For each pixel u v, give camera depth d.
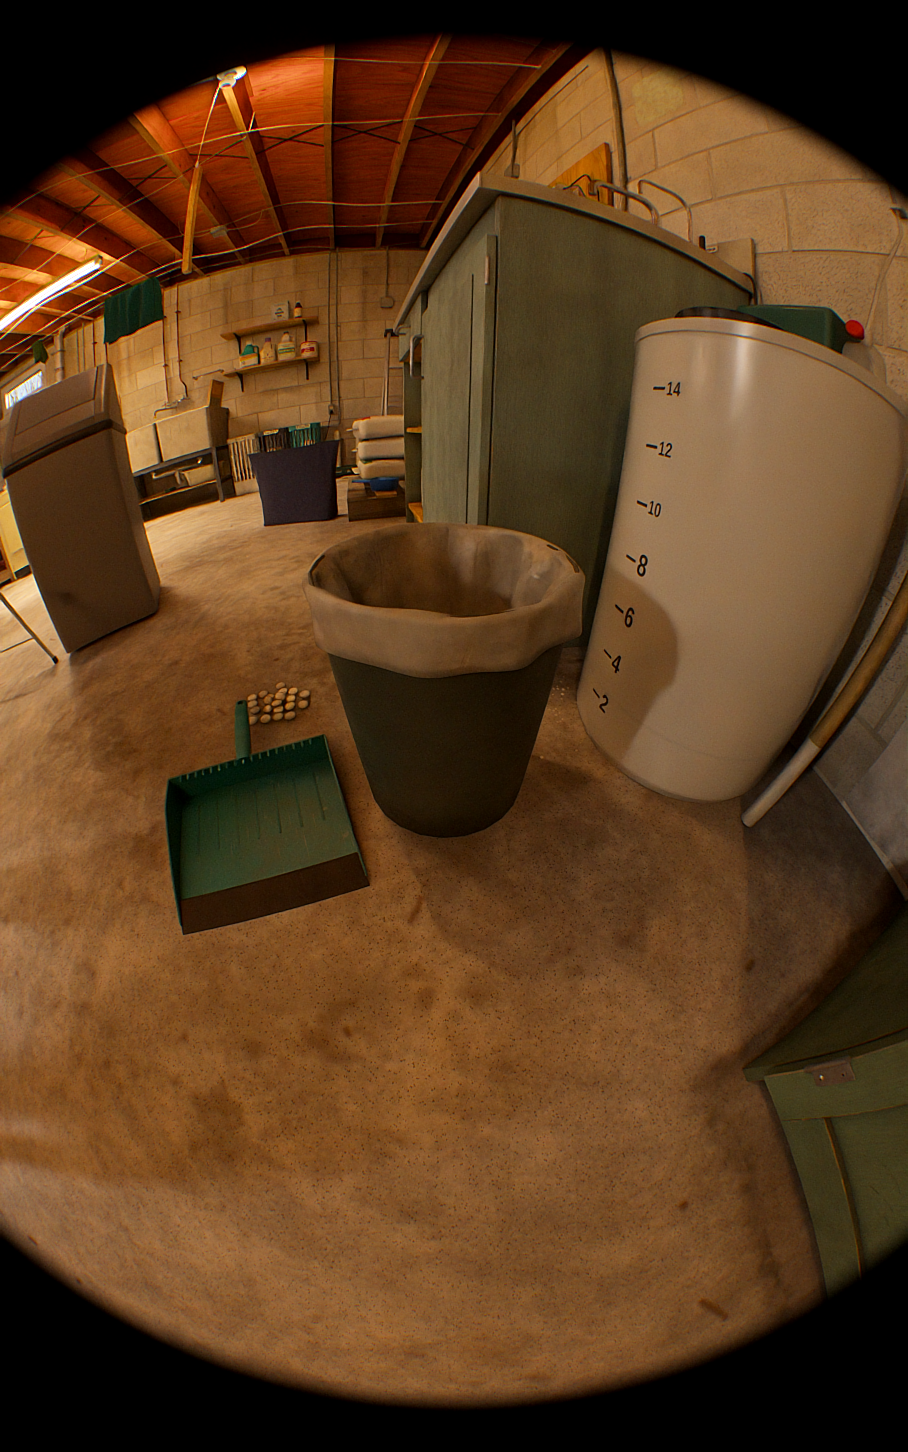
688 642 0.375
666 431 0.289
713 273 0.276
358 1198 0.159
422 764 0.365
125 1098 0.175
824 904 0.354
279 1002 0.306
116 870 0.384
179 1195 0.108
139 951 0.312
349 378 2.621
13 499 0.454
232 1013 0.287
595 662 0.539
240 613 0.925
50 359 1.175
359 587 0.410
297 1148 0.192
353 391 2.719
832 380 0.137
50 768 0.498
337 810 0.487
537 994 0.327
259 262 1.505
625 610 0.441
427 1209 0.156
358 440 2.887
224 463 2.814
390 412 2.947
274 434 2.524
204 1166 0.148
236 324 1.907
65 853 0.382
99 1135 0.123
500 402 0.454
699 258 0.253
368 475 1.817
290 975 0.329
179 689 0.681
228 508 2.289
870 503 0.191
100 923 0.323
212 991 0.300
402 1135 0.217
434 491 0.836
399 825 0.478
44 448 0.446
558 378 0.437
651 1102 0.226
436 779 0.379
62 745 0.546
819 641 0.300
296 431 2.838
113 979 0.276
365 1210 0.149
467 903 0.404
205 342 1.920
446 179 0.847
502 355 0.402
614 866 0.435
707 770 0.447
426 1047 0.286
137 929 0.332
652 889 0.409
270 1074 0.246
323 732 0.599
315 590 0.284
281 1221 0.122
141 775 0.511
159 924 0.344
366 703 0.331
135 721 0.607
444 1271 0.097
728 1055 0.246
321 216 1.173
